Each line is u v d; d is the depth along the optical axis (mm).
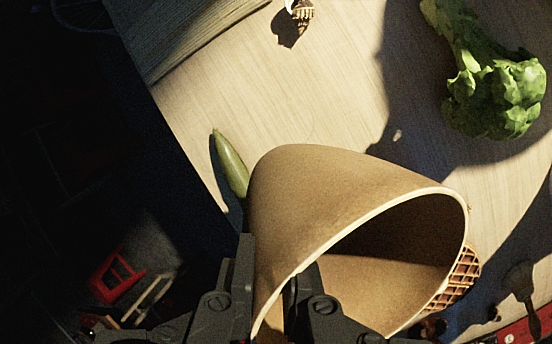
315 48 318
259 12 320
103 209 1982
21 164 1583
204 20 340
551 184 237
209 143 431
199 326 74
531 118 155
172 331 74
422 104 298
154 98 433
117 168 1614
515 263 314
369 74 309
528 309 245
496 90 154
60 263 2654
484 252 335
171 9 346
